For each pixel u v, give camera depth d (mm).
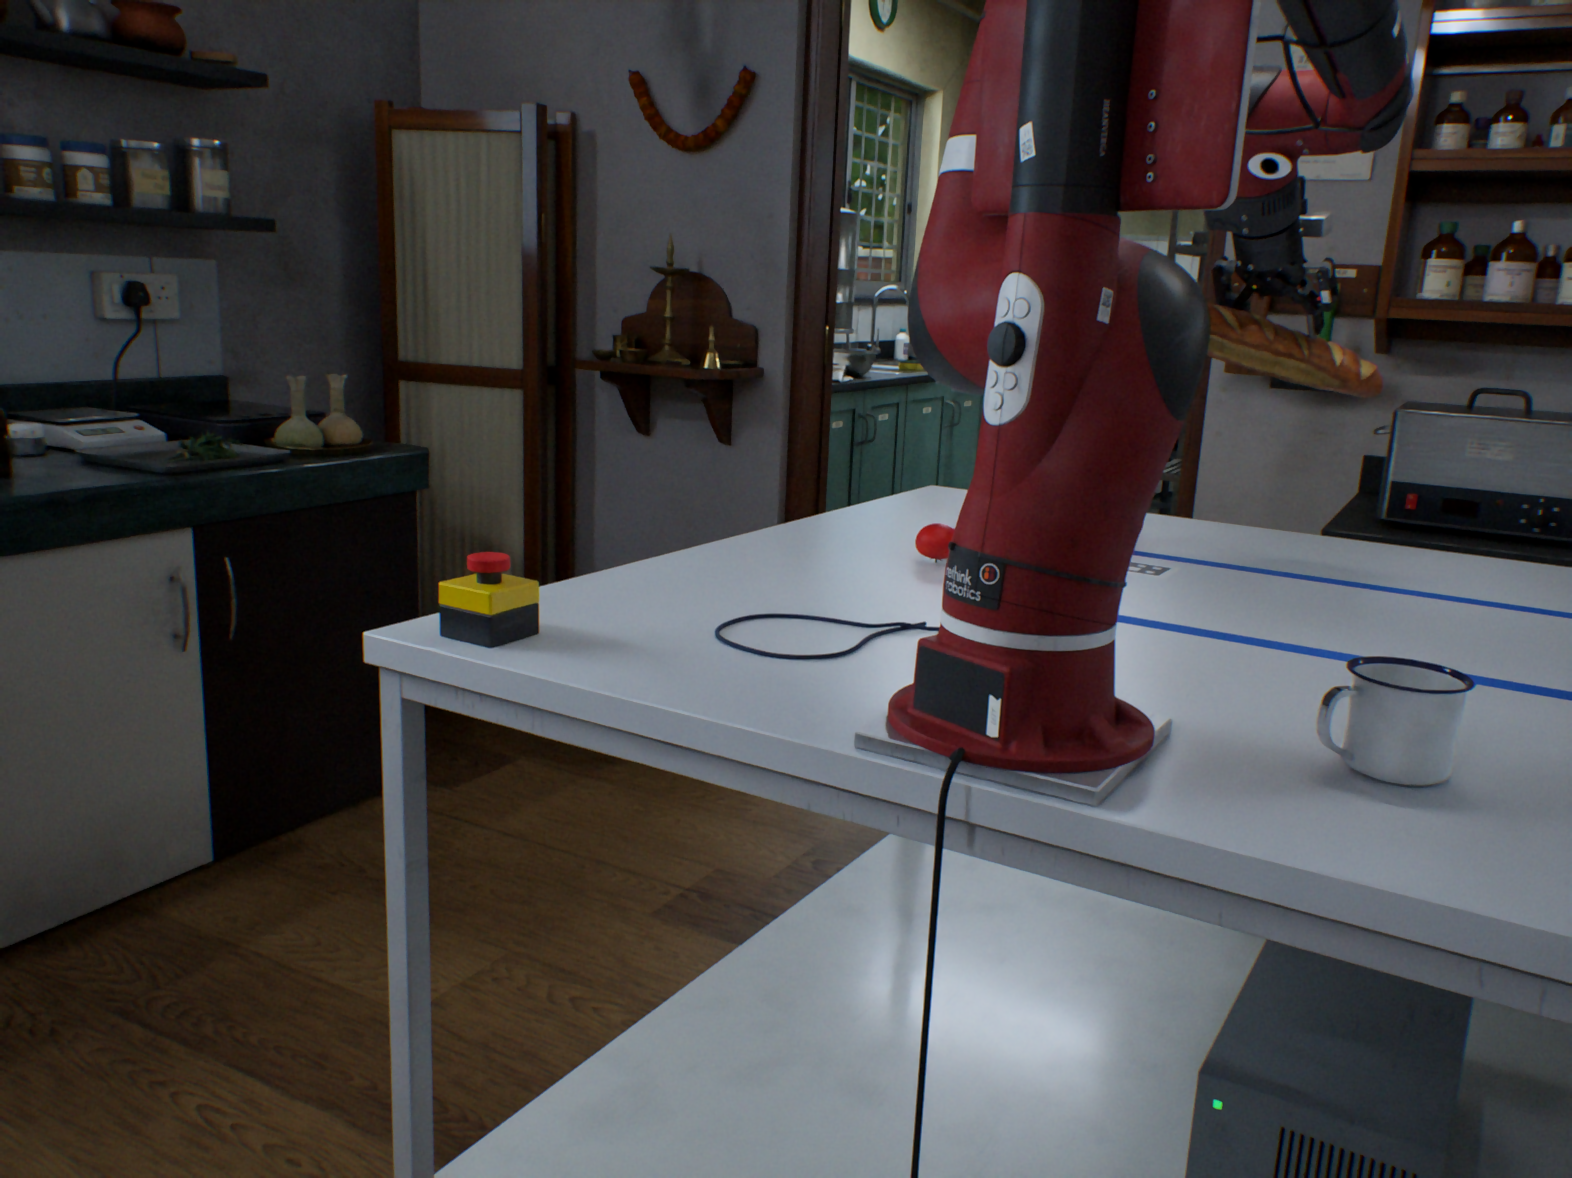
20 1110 1894
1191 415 2857
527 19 3459
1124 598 1549
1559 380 2480
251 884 2593
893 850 2346
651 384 3483
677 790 3158
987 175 1034
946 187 1128
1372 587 1672
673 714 1080
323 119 3405
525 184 3305
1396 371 2610
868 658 1252
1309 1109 1394
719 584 1524
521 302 3392
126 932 2392
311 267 3441
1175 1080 1701
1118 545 951
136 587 2399
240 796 2676
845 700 1124
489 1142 1519
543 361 3429
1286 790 966
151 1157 1807
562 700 1142
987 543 960
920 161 6855
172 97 3031
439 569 3625
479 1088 1986
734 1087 1642
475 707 1214
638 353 3224
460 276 3414
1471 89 2463
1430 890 812
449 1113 1925
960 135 1127
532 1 3441
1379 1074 1462
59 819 2338
